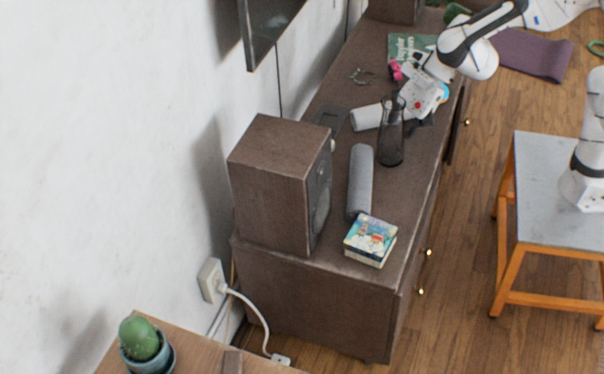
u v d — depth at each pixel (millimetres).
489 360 1744
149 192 1203
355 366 1764
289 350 1815
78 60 891
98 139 994
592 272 1939
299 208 1291
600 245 1509
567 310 1843
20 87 783
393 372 1742
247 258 1506
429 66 1485
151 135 1158
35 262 900
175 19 1133
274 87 1737
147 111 1123
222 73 1391
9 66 751
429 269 2001
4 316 848
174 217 1334
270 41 1367
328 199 1436
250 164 1256
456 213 2168
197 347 1029
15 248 847
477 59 1356
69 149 924
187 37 1195
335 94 1865
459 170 2322
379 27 2134
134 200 1154
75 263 1008
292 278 1491
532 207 1620
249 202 1347
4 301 843
